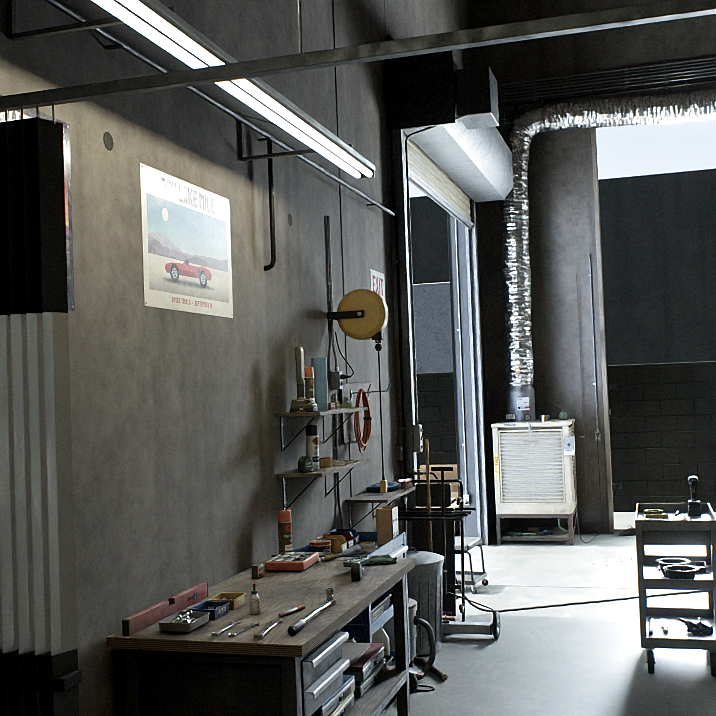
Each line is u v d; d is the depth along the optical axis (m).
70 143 3.195
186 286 3.950
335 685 3.450
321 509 5.419
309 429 4.939
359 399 5.893
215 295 4.211
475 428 10.072
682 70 10.411
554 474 9.919
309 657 3.200
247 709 3.184
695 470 11.894
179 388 3.854
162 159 3.805
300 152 4.456
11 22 2.906
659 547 9.538
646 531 5.517
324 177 5.739
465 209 9.854
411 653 5.680
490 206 10.981
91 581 3.196
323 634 3.234
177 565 3.771
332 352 5.734
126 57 3.572
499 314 10.926
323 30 5.849
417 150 7.863
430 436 12.869
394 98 7.186
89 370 3.242
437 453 12.829
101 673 3.228
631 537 10.194
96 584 3.224
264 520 4.626
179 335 3.875
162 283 3.755
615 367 12.183
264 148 4.843
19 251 2.315
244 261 4.537
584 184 10.684
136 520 3.490
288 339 5.044
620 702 5.036
